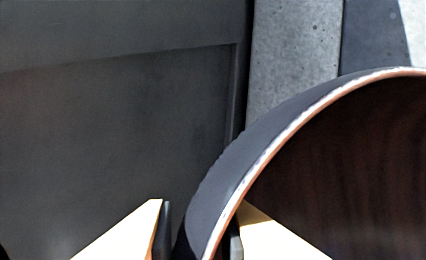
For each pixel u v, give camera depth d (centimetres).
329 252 16.3
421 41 27.2
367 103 12.3
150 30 21.5
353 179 15.5
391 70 9.3
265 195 14.9
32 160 17.0
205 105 30.2
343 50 29.9
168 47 23.2
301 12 30.9
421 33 27.1
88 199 20.6
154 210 9.6
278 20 31.8
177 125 27.2
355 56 29.6
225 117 33.5
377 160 14.8
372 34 28.7
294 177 15.1
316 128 13.4
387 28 28.2
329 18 30.0
